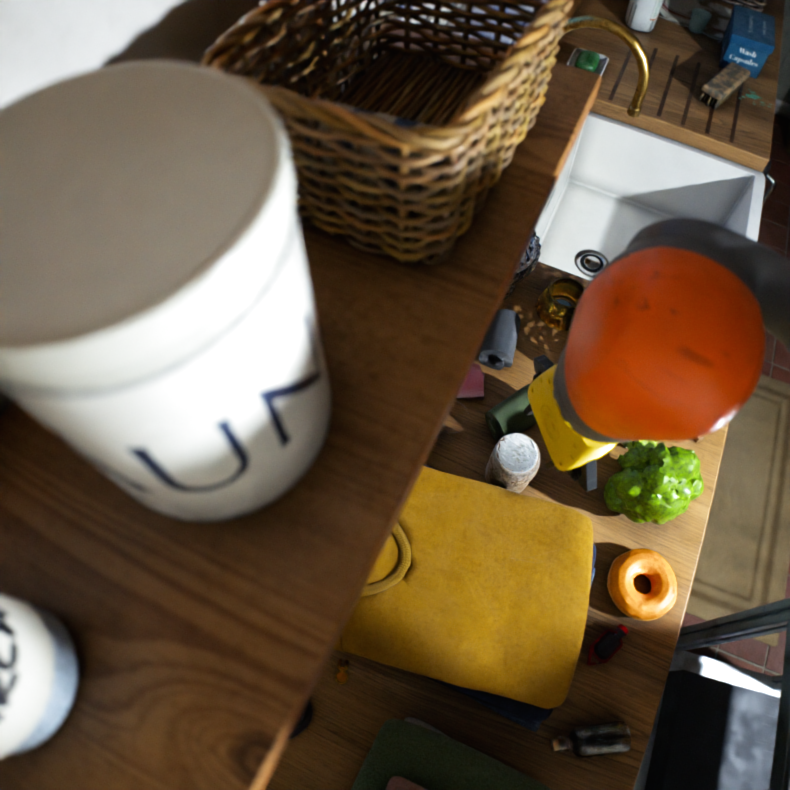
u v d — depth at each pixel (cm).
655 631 78.6
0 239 16.4
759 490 181.9
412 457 31.4
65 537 29.1
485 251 38.2
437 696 75.0
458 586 76.5
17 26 24.5
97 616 27.2
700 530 85.5
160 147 18.2
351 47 44.0
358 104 45.6
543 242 145.5
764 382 201.2
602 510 87.2
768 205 245.8
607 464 90.7
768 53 135.3
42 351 14.6
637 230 148.1
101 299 15.3
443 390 33.3
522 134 42.2
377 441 31.8
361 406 32.8
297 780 69.8
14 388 17.1
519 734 72.6
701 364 31.6
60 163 18.0
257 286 18.0
